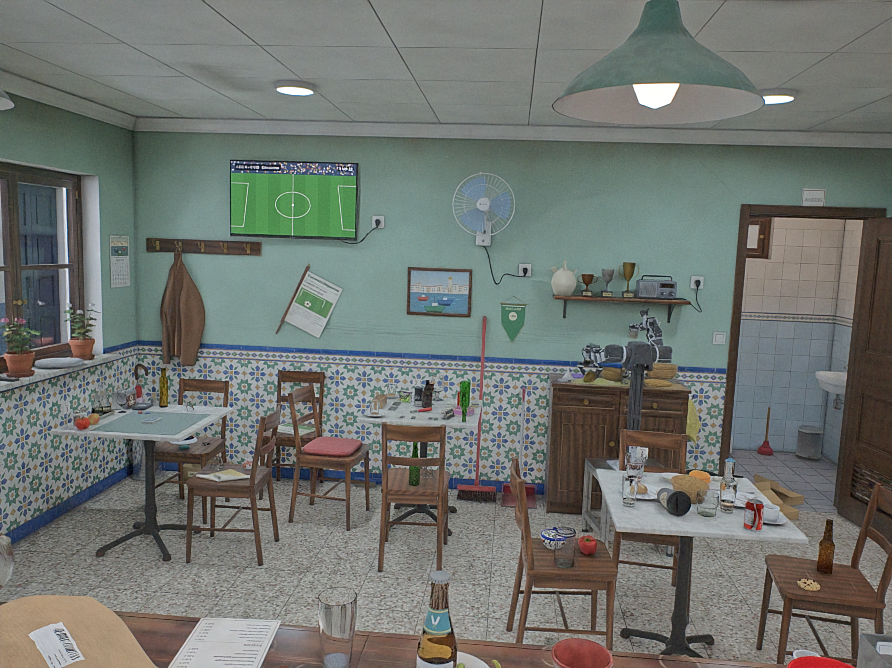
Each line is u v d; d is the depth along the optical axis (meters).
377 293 5.077
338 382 5.181
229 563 3.876
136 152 5.108
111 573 3.714
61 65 3.560
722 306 4.880
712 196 4.800
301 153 5.006
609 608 2.917
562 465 4.711
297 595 3.552
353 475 5.246
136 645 1.185
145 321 5.253
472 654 1.244
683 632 3.034
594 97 1.059
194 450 4.399
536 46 2.933
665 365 4.902
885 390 4.498
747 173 4.763
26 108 3.978
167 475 5.266
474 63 3.239
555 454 4.699
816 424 6.442
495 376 5.075
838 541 4.476
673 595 3.690
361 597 3.555
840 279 6.252
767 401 6.456
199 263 5.165
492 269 4.986
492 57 3.125
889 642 1.131
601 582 2.922
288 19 2.690
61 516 4.436
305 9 2.567
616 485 3.136
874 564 4.155
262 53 3.196
